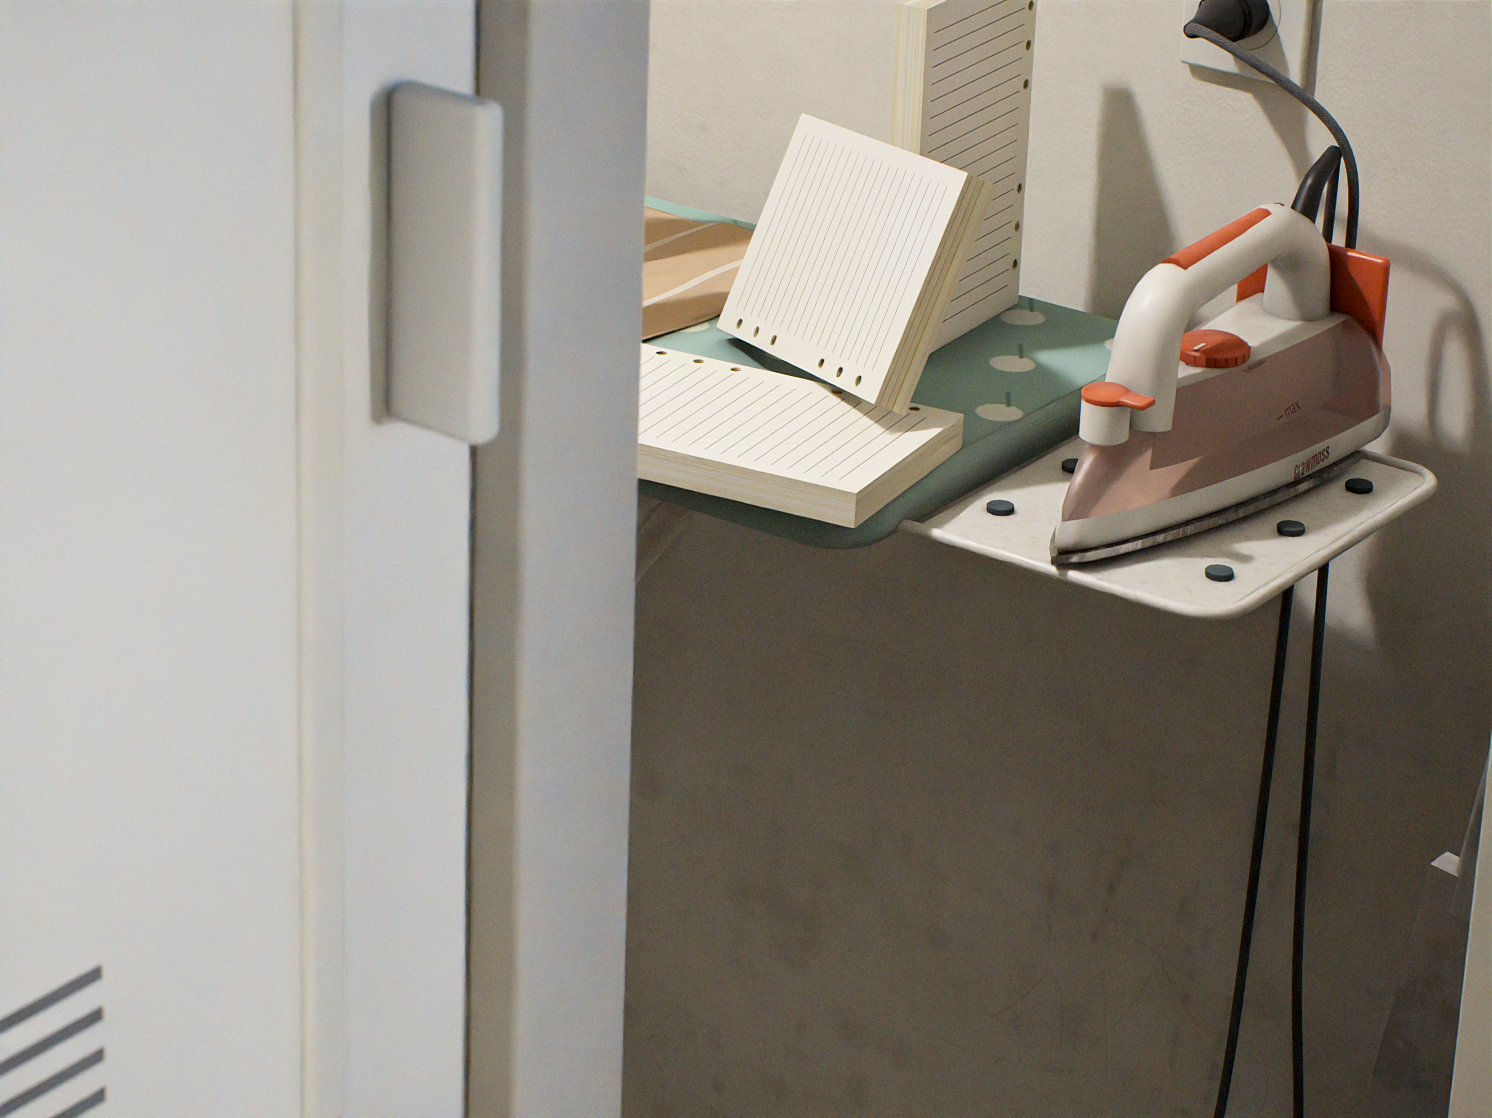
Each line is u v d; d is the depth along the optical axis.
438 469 0.880
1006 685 2.828
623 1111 3.157
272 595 0.845
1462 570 2.598
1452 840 2.661
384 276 0.849
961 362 2.556
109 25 0.765
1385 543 2.624
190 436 0.812
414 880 0.910
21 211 0.758
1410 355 2.573
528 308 1.023
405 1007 0.920
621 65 1.029
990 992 2.916
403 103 0.832
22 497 0.778
